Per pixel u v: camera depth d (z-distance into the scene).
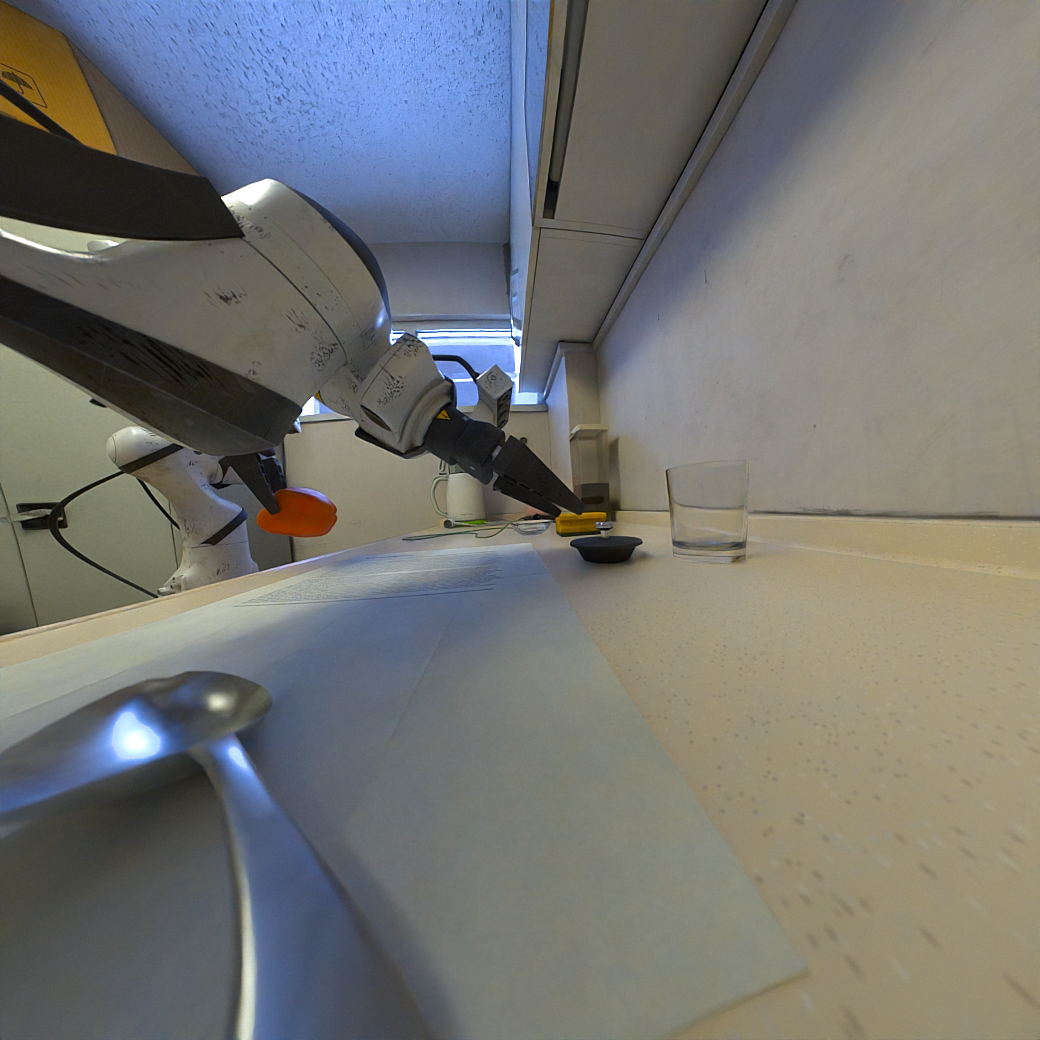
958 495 0.152
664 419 0.522
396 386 0.167
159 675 0.085
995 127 0.139
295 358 0.135
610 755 0.057
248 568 0.499
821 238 0.211
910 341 0.167
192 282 0.095
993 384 0.137
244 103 0.641
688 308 0.414
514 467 0.198
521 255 0.647
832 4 0.199
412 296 1.120
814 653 0.085
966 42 0.150
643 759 0.055
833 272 0.208
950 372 0.151
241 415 0.122
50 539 0.592
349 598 0.187
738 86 0.250
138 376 0.089
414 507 1.171
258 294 0.110
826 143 0.198
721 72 0.256
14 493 0.579
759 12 0.232
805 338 0.245
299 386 0.147
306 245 0.117
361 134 0.705
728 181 0.294
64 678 0.086
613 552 0.249
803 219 0.222
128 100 0.600
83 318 0.082
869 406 0.199
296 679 0.088
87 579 0.608
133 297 0.088
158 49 0.597
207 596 0.195
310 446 1.092
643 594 0.165
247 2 0.546
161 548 0.635
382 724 0.069
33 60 0.550
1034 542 0.121
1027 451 0.129
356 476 1.128
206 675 0.072
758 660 0.086
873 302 0.184
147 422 0.101
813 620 0.108
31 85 0.550
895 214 0.166
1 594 0.587
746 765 0.050
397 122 0.690
